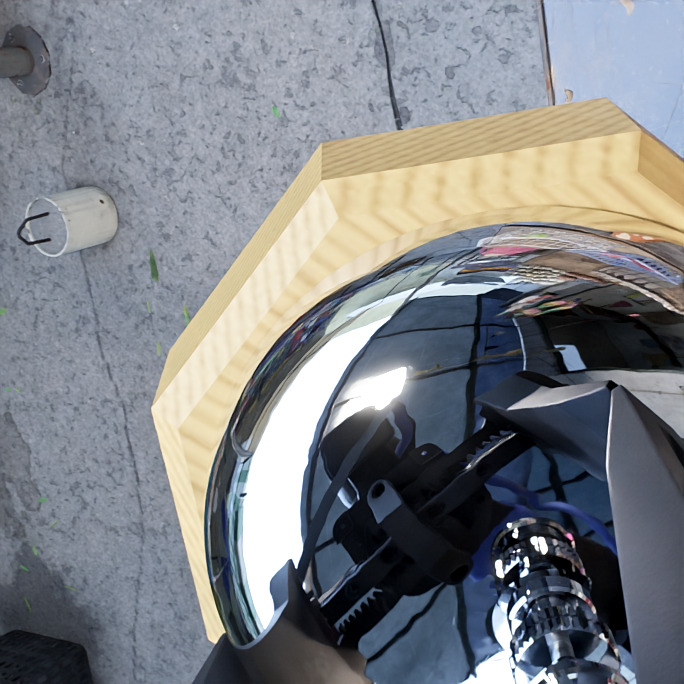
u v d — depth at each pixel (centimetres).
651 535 10.8
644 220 15.3
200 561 18.2
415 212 15.5
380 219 15.5
